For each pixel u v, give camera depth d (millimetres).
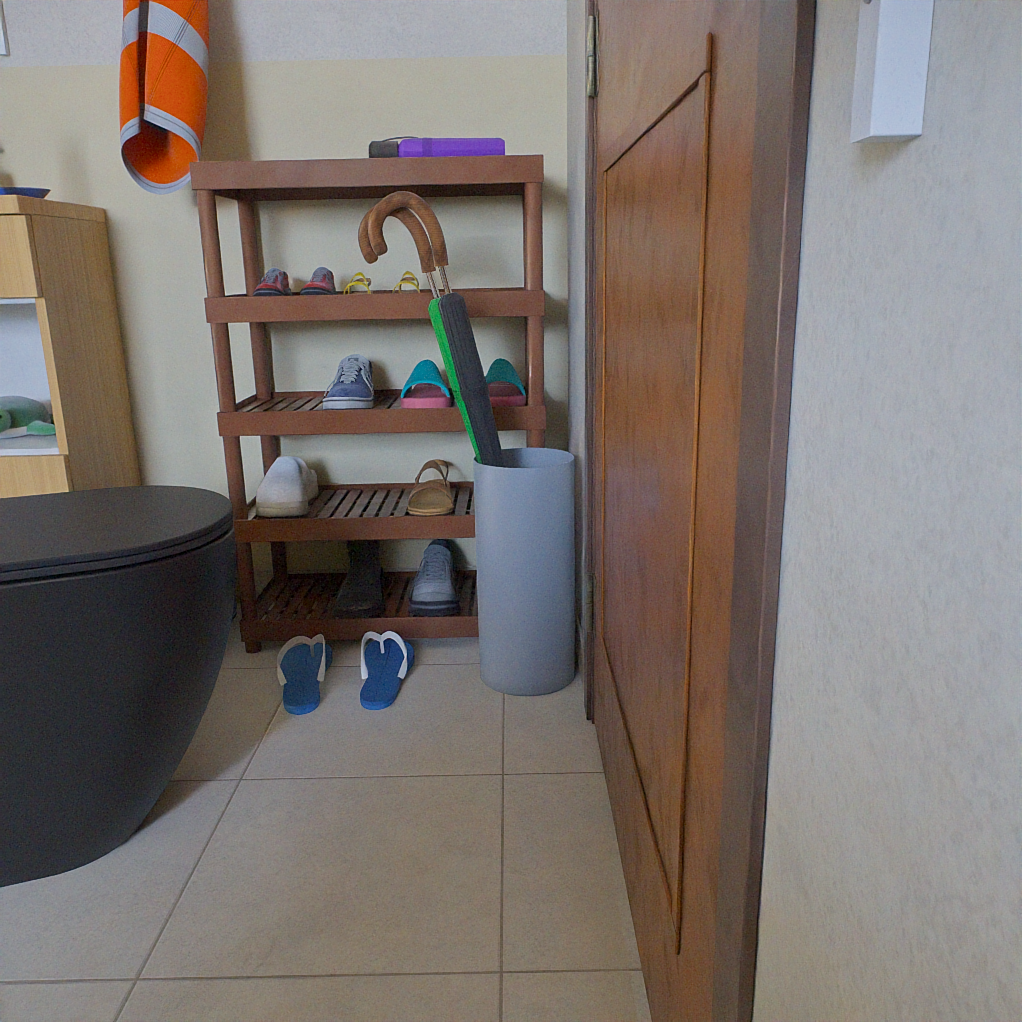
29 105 1821
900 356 293
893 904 307
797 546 403
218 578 1193
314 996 960
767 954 466
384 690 1625
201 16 1623
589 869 1153
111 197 1869
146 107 1586
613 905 1087
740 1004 494
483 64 1803
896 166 293
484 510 1558
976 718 249
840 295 344
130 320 1936
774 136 394
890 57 268
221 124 1832
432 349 1955
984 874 246
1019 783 228
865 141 286
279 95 1818
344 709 1587
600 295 1259
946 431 263
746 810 467
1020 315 224
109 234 1889
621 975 980
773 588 428
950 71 256
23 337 1926
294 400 1924
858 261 326
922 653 281
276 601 2073
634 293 920
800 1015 413
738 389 509
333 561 2085
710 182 568
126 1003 956
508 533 1539
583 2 1405
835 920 364
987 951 246
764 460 420
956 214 254
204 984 980
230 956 1019
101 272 1849
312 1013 938
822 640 373
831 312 354
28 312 1912
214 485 2035
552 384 1976
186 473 2027
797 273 390
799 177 379
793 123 373
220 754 1447
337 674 1725
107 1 1771
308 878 1147
